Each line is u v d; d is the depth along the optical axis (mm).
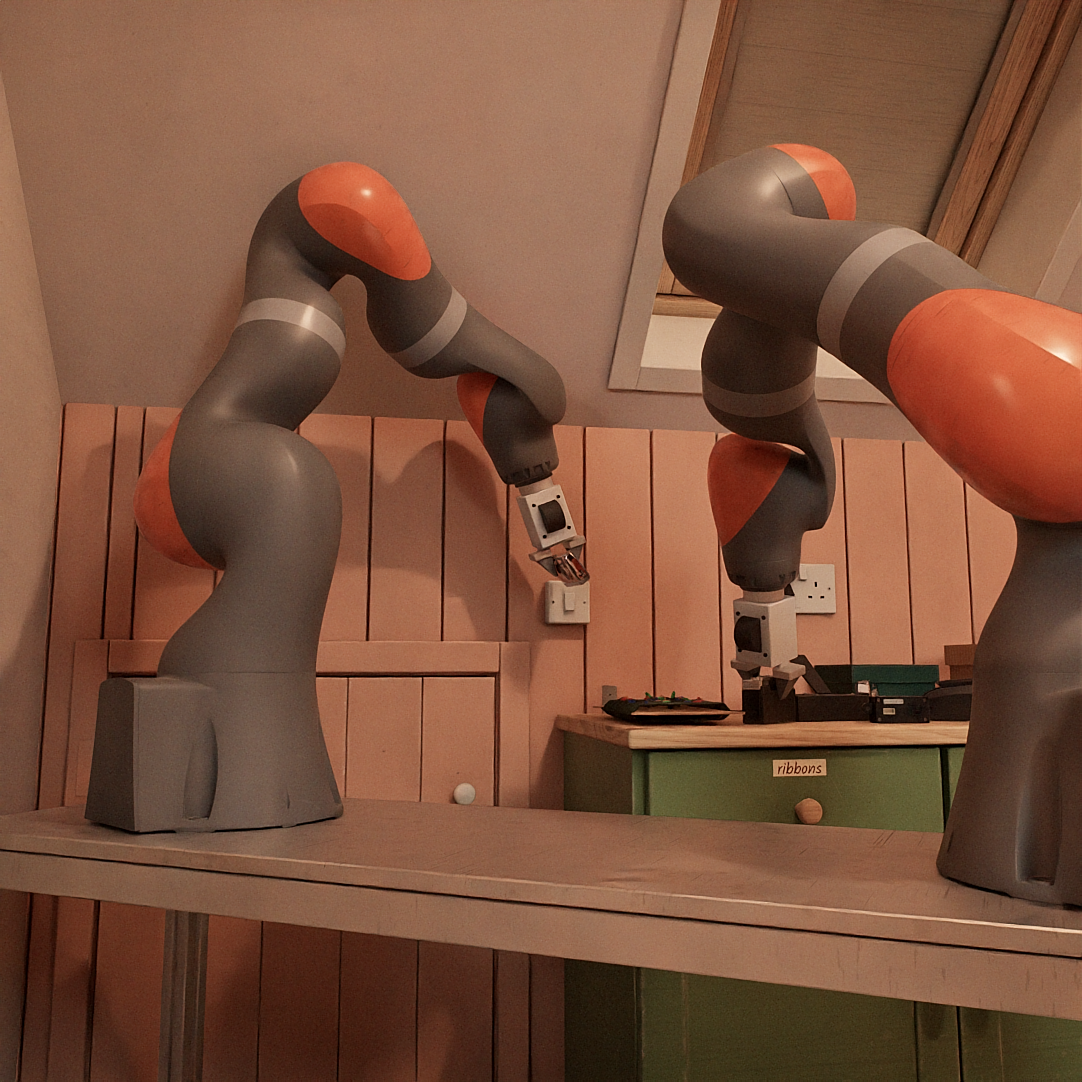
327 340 1260
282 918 880
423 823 1088
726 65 1662
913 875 813
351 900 855
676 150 1523
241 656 1091
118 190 1462
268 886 890
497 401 1564
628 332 1706
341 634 1694
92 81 1368
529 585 1766
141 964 1556
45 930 1550
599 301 1673
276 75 1394
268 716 1091
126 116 1401
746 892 751
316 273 1370
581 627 1774
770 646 1379
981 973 661
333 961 1609
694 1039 1266
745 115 1736
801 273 983
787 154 1077
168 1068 1324
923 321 857
